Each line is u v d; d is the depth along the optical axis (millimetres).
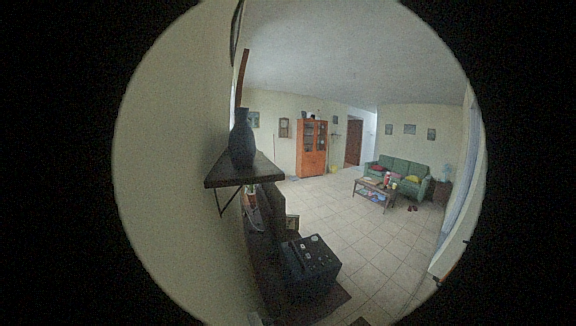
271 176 304
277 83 2562
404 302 433
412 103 2478
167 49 53
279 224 585
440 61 624
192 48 106
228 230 438
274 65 1717
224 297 131
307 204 2340
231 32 338
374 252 1160
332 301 371
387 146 3456
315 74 2049
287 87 2846
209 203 260
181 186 129
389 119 3268
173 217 92
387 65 1266
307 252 423
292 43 1140
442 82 979
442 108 1725
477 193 361
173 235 81
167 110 91
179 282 53
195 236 136
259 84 2566
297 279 306
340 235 1532
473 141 691
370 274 876
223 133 640
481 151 357
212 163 348
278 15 664
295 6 558
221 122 554
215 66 281
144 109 51
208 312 61
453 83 816
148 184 60
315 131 3478
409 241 1170
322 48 1216
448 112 1597
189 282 68
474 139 668
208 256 157
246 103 2853
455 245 448
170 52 60
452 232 570
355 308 550
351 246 1318
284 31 911
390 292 599
